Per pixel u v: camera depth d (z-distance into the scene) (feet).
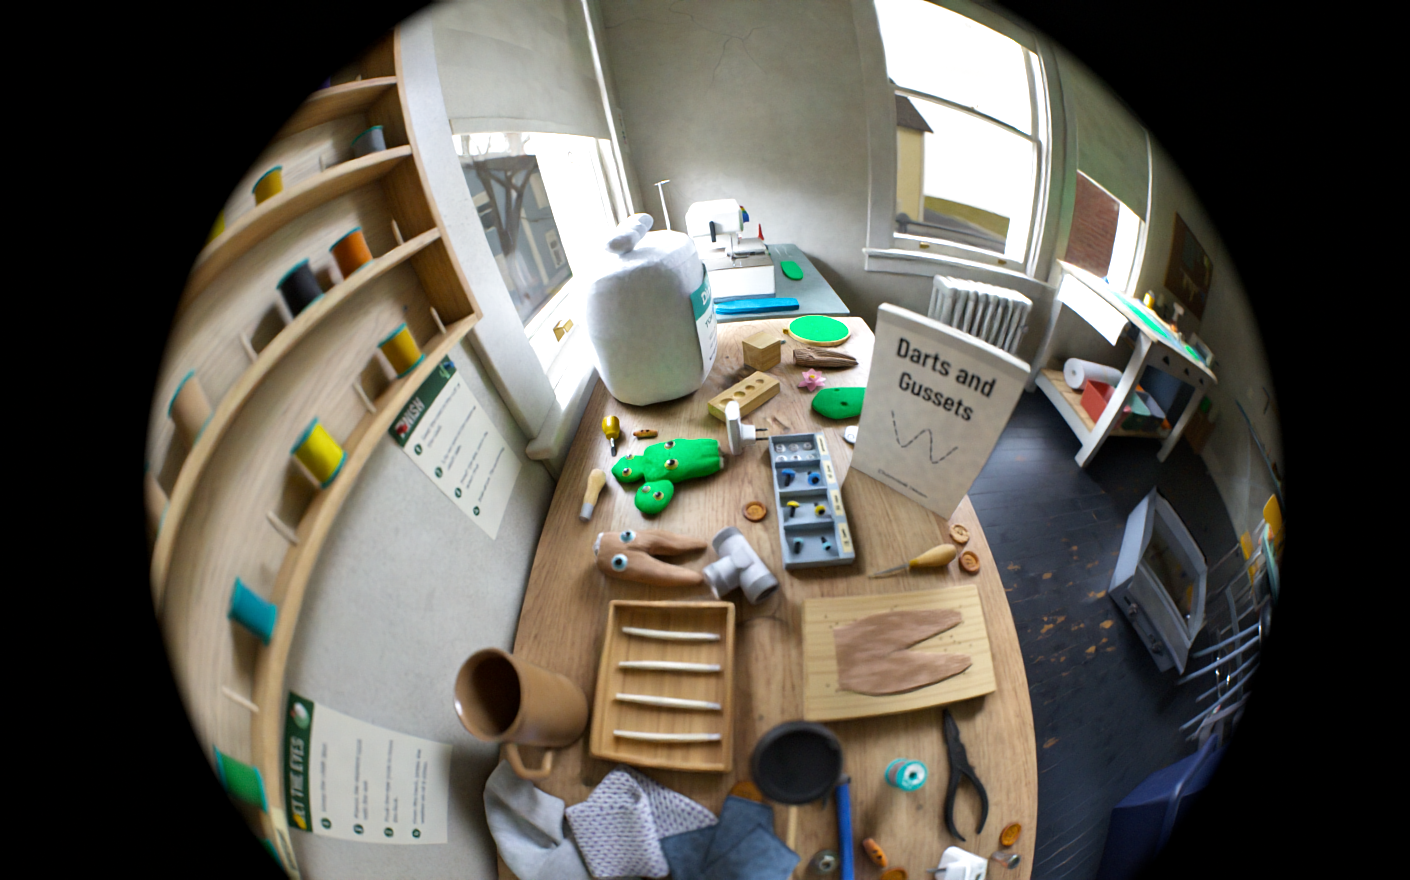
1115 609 2.515
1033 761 0.632
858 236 3.978
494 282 1.153
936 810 0.656
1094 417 3.677
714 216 2.181
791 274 3.070
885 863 0.563
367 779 0.398
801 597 1.200
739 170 3.324
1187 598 1.459
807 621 1.085
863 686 0.922
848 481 1.475
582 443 1.856
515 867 0.553
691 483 1.579
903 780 0.681
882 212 3.561
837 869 0.605
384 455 0.751
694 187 3.536
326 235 0.321
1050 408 4.905
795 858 0.624
